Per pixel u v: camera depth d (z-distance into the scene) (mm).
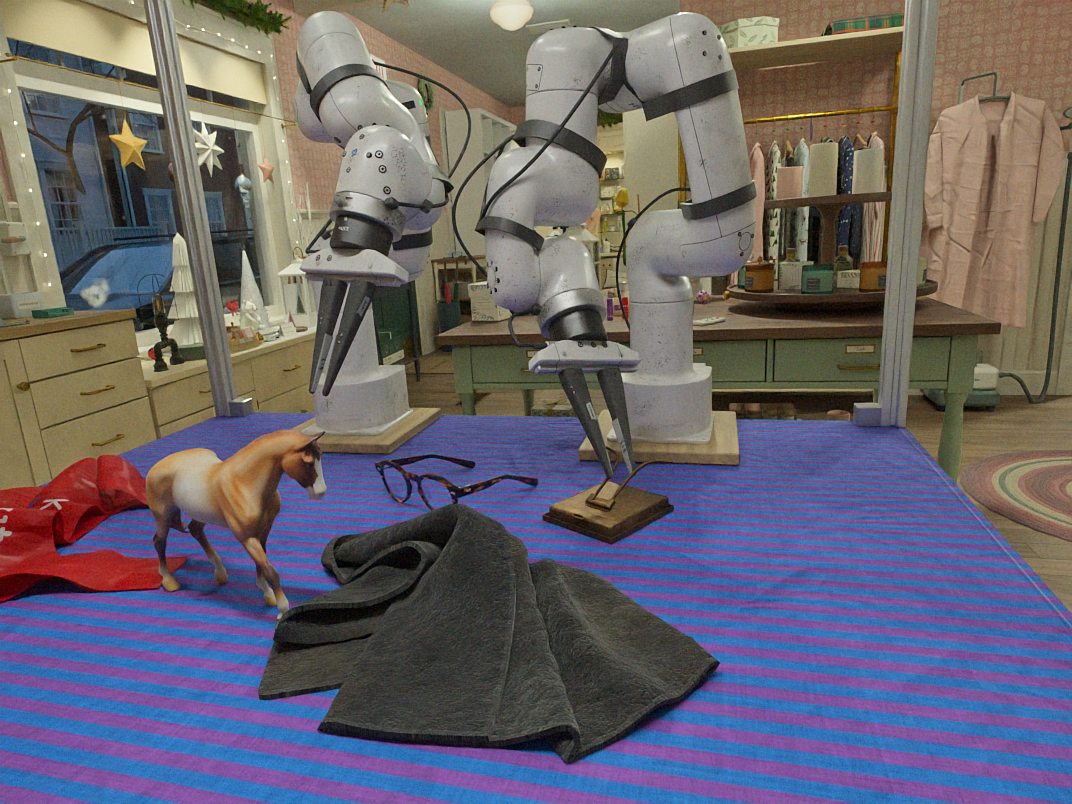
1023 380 3883
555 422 1049
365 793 368
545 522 693
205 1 3547
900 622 489
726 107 703
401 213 716
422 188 737
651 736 395
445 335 2091
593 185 753
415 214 753
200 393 2971
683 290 851
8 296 2438
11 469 2136
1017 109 3298
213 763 396
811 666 448
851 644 468
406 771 381
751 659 459
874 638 473
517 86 8014
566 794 359
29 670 498
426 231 996
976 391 3610
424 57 6457
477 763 384
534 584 506
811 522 656
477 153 6926
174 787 380
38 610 583
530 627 463
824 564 576
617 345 768
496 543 519
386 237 714
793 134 3874
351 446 956
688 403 860
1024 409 3630
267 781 380
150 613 566
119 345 2521
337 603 503
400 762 388
